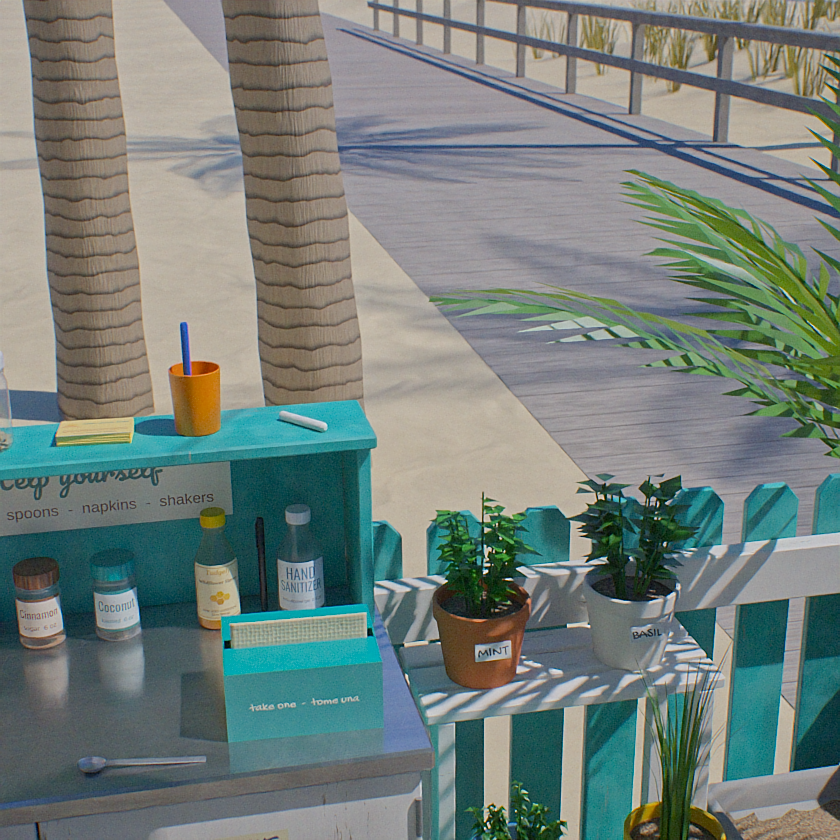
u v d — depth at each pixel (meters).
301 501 1.803
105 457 1.591
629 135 12.856
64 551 1.756
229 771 1.445
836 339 1.699
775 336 1.767
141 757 1.471
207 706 1.568
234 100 4.327
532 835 1.782
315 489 1.802
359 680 1.497
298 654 1.511
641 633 1.849
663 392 5.558
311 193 4.342
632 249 8.121
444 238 8.479
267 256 4.421
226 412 1.739
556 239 8.425
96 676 1.635
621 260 7.844
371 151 12.060
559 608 2.002
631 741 2.158
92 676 1.635
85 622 1.766
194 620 1.768
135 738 1.507
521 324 6.560
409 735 1.507
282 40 4.165
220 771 1.445
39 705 1.574
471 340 6.310
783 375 5.761
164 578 1.798
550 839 1.727
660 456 4.868
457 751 2.094
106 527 1.757
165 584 1.801
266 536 1.809
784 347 1.956
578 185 10.269
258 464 1.773
